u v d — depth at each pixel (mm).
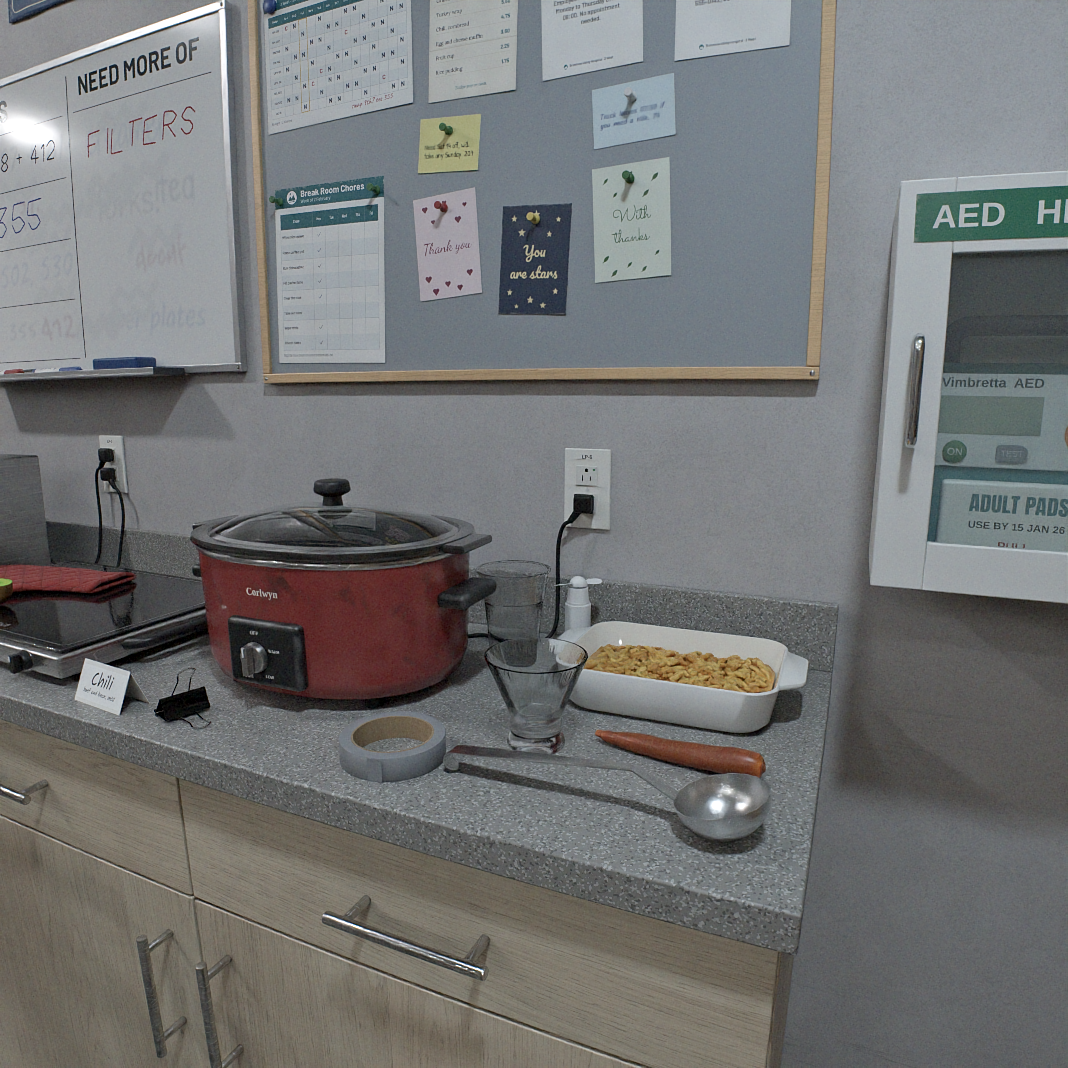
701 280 937
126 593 1154
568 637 924
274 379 1238
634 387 1009
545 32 957
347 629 797
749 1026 554
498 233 1037
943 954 970
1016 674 877
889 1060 1027
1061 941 905
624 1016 599
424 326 1111
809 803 642
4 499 1338
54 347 1466
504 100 998
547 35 957
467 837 606
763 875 545
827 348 901
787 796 655
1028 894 913
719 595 992
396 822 635
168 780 787
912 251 688
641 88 923
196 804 774
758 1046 554
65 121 1347
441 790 667
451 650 878
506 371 1063
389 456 1191
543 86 973
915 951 986
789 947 508
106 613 1046
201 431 1351
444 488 1160
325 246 1157
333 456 1237
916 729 937
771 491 960
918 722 934
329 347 1187
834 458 921
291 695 877
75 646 907
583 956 605
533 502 1102
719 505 991
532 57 972
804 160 863
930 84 804
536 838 594
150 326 1343
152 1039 906
